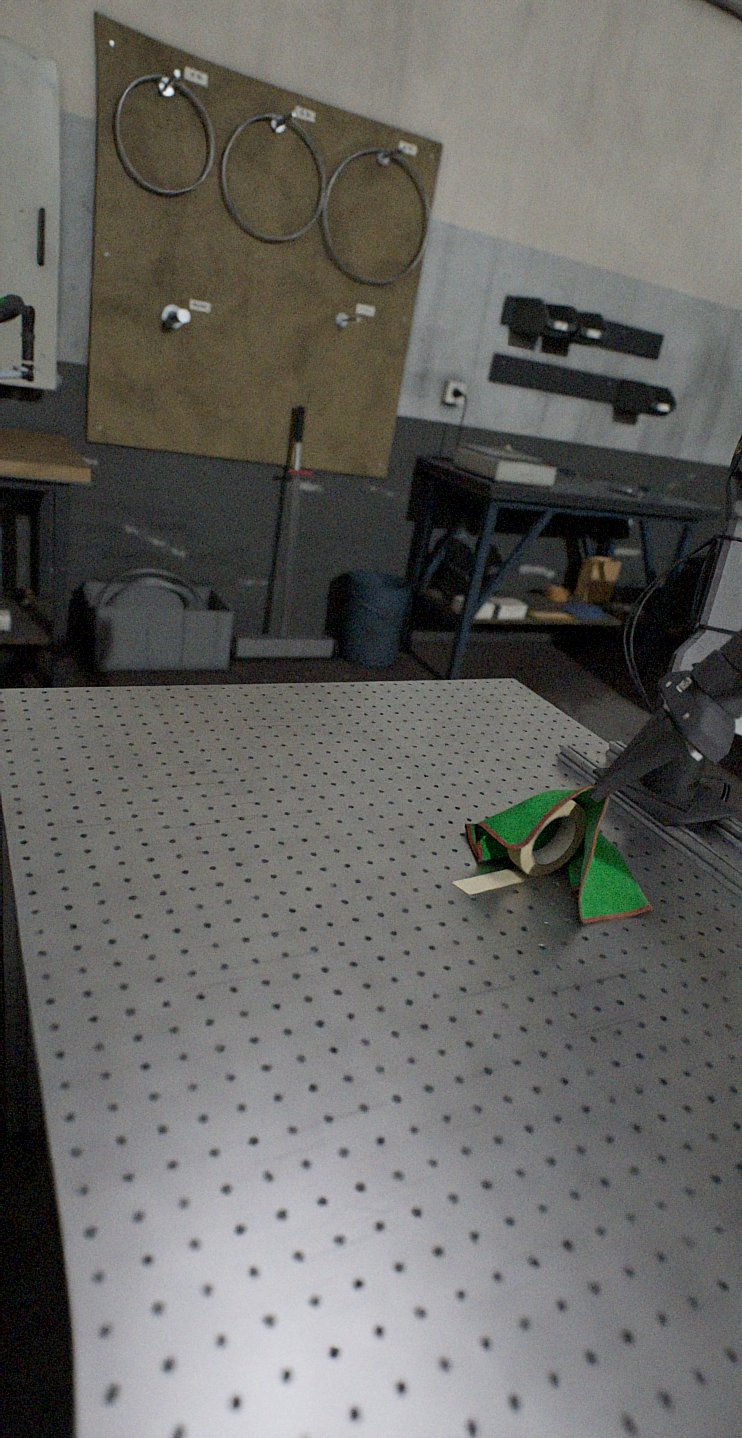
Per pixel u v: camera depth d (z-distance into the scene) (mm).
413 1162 503
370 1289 429
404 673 3457
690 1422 405
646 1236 483
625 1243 477
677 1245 481
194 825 797
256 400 3051
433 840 848
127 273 2693
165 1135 491
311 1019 595
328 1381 388
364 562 3566
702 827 985
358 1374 392
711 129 3402
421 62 2818
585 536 3922
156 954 628
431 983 651
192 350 2882
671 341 3774
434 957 680
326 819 849
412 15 2749
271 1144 498
